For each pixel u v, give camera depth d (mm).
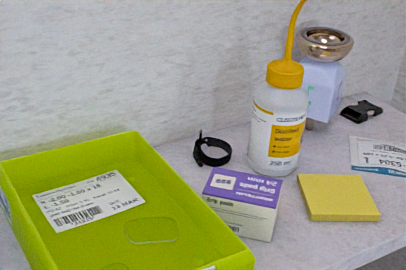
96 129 692
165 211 626
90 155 670
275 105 658
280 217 640
